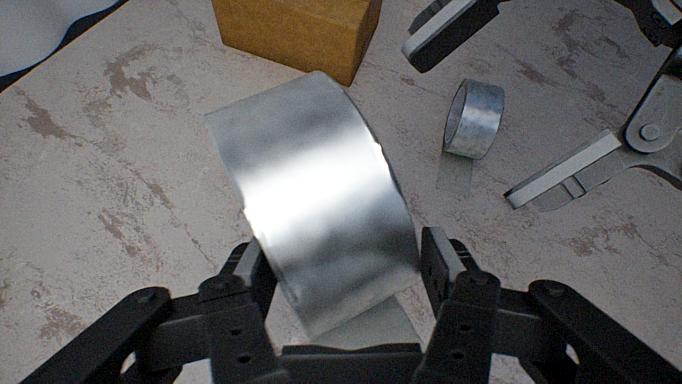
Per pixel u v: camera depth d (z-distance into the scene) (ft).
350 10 1.763
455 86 2.151
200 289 0.359
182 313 0.352
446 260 0.412
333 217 0.424
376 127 1.996
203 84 2.007
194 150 1.852
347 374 0.263
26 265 1.577
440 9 0.495
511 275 1.745
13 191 1.694
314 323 0.468
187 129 1.893
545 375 0.340
